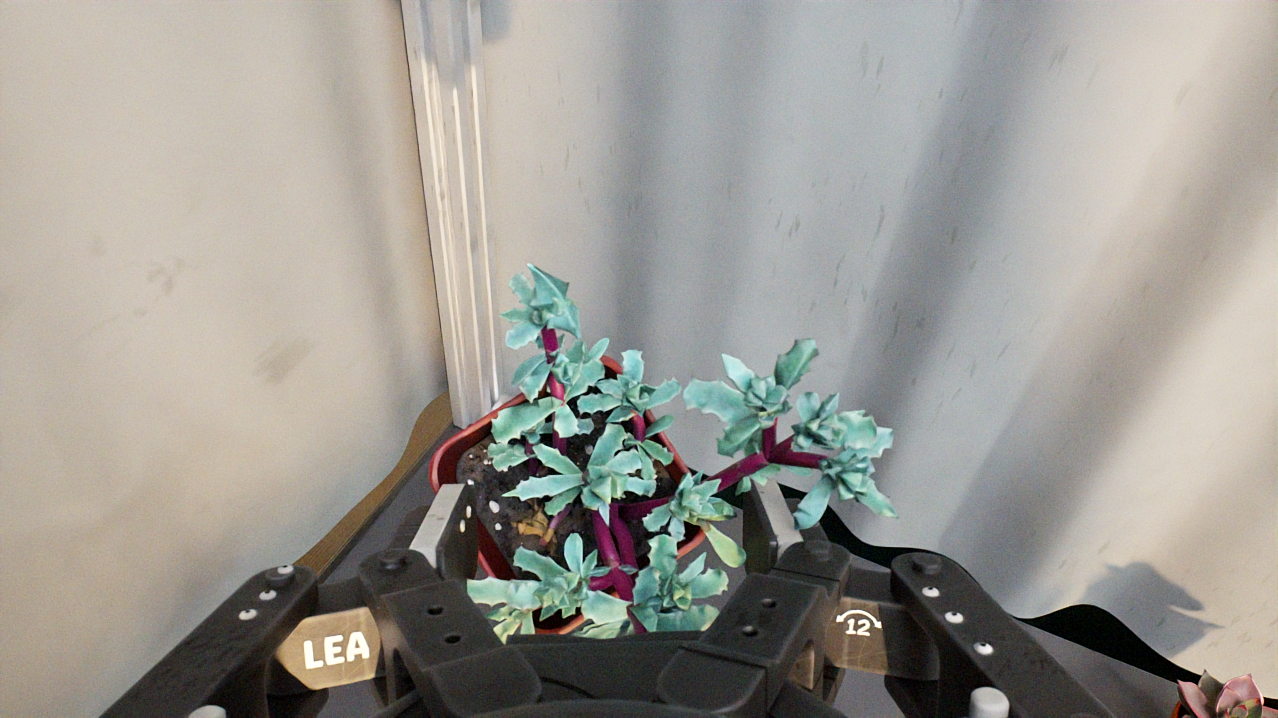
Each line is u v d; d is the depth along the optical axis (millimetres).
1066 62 388
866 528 629
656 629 187
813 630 140
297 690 155
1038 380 511
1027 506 558
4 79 315
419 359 665
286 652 153
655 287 577
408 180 567
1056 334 487
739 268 534
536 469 226
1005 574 593
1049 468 533
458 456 226
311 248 488
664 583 189
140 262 396
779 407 166
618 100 511
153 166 379
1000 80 413
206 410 469
